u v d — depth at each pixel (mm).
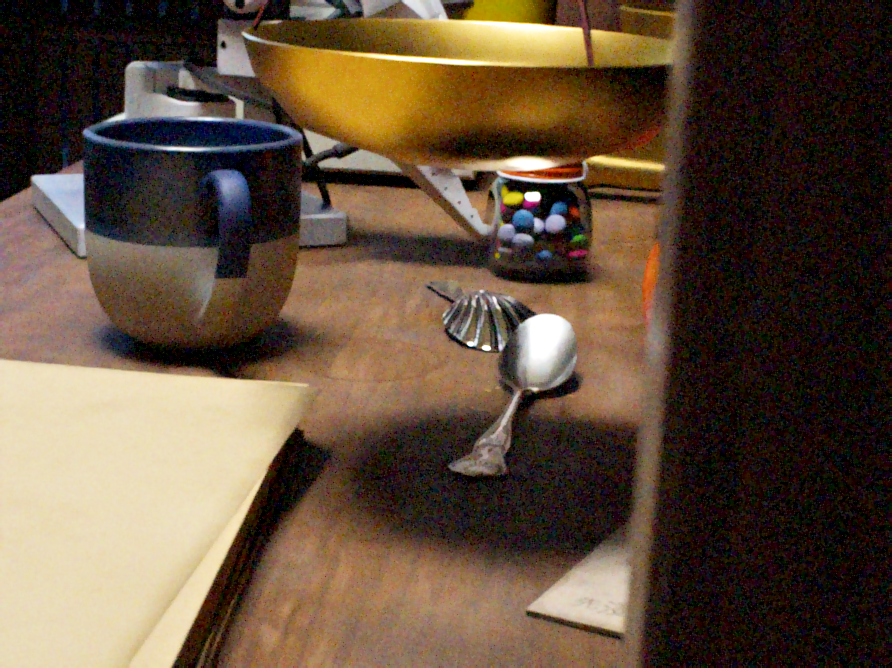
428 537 470
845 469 107
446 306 736
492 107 427
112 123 654
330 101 442
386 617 416
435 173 796
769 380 105
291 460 517
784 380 105
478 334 673
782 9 99
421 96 427
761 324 104
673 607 110
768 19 99
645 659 112
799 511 108
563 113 432
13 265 773
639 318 732
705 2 100
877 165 101
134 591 374
